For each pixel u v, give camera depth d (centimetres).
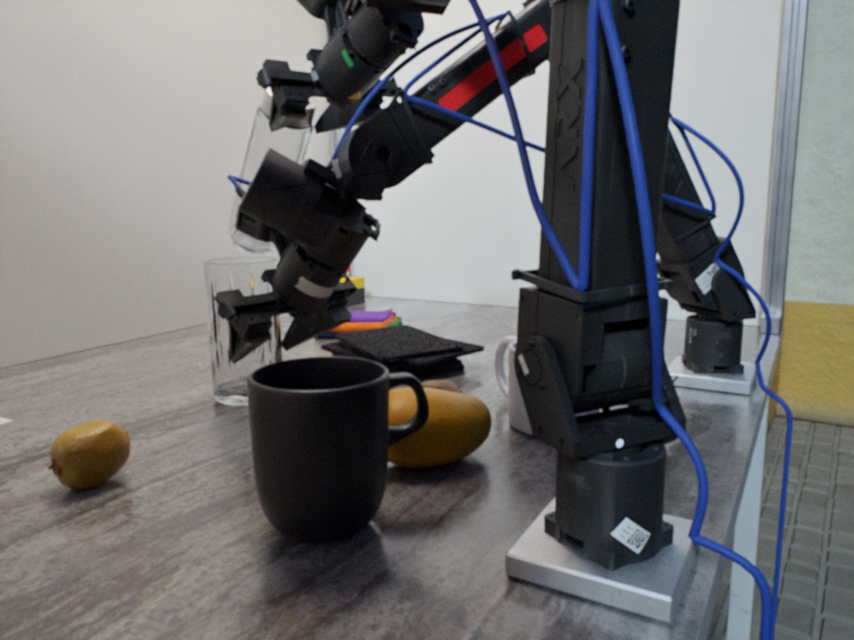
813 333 297.9
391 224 139.3
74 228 93.4
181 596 36.1
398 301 137.4
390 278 141.6
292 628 33.3
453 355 79.7
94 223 95.9
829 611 165.9
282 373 44.6
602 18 30.2
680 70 106.7
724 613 166.8
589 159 31.4
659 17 32.8
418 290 138.5
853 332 289.4
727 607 169.2
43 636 32.9
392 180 58.8
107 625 33.7
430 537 42.0
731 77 103.2
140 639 32.6
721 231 107.5
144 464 54.2
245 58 118.2
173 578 37.8
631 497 35.2
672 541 38.0
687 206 66.8
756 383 74.9
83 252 94.8
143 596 36.1
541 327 37.5
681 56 106.3
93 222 95.8
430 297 137.3
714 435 59.0
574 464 36.2
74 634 33.1
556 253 34.0
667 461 53.4
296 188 56.6
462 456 52.2
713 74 104.4
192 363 87.6
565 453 34.9
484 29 40.2
